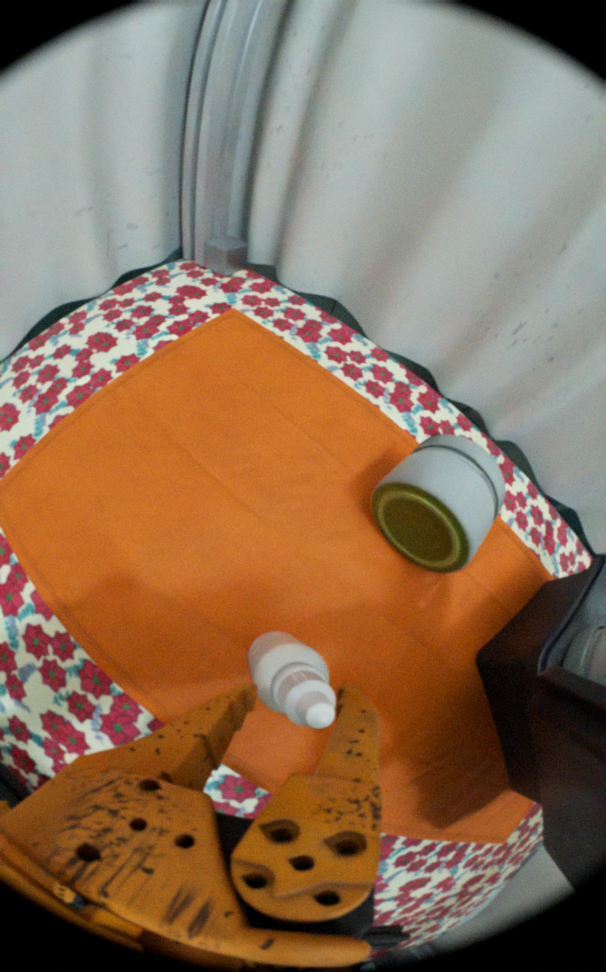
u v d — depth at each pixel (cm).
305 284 28.7
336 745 5.5
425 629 17.5
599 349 13.6
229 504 18.4
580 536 94.2
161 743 5.2
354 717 6.7
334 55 6.1
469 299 20.2
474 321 21.3
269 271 72.0
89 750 9.9
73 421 18.2
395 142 13.1
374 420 23.7
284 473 20.1
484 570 20.3
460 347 23.7
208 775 5.4
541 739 7.1
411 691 15.5
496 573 20.4
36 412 17.7
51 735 9.4
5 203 9.0
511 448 58.9
